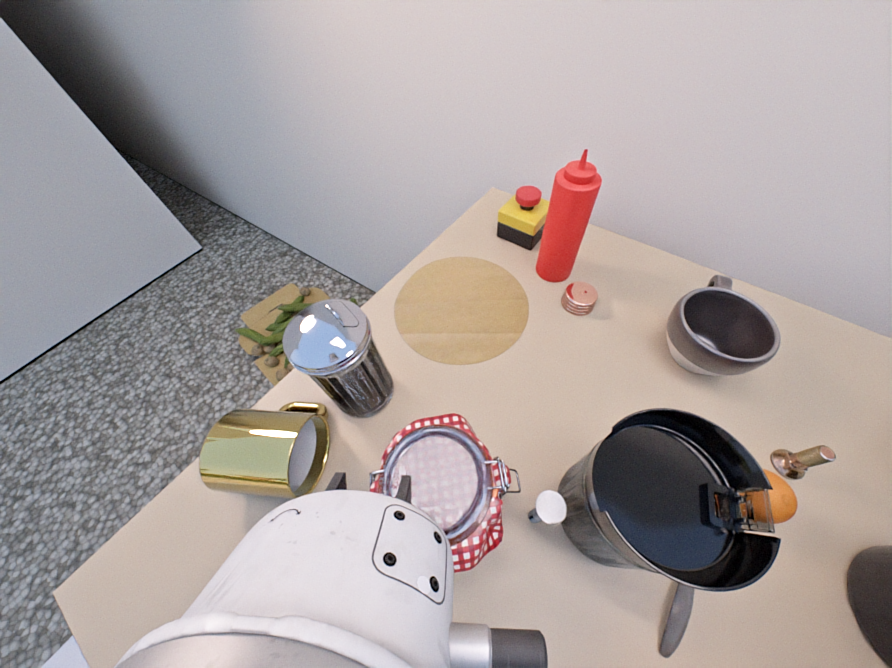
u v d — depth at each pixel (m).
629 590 0.294
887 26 0.308
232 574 0.086
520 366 0.426
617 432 0.241
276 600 0.076
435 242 0.567
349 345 0.287
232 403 1.248
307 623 0.062
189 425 1.204
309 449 0.370
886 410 0.376
